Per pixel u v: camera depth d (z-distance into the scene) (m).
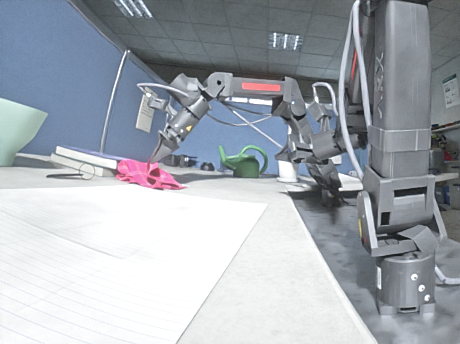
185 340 0.051
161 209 0.236
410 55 0.225
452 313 0.133
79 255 0.076
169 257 0.120
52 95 0.382
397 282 0.158
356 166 0.268
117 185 0.298
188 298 0.080
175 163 0.957
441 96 4.506
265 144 1.341
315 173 0.719
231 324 0.068
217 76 0.560
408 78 0.221
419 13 0.233
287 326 0.074
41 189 0.143
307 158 0.535
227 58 4.245
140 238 0.135
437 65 4.604
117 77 0.702
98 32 0.569
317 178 0.734
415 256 0.169
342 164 1.420
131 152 0.795
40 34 0.331
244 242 0.185
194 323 0.062
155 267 0.100
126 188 0.297
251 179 0.855
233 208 0.322
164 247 0.133
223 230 0.209
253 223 0.253
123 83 0.745
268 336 0.065
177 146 0.441
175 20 2.998
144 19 2.893
